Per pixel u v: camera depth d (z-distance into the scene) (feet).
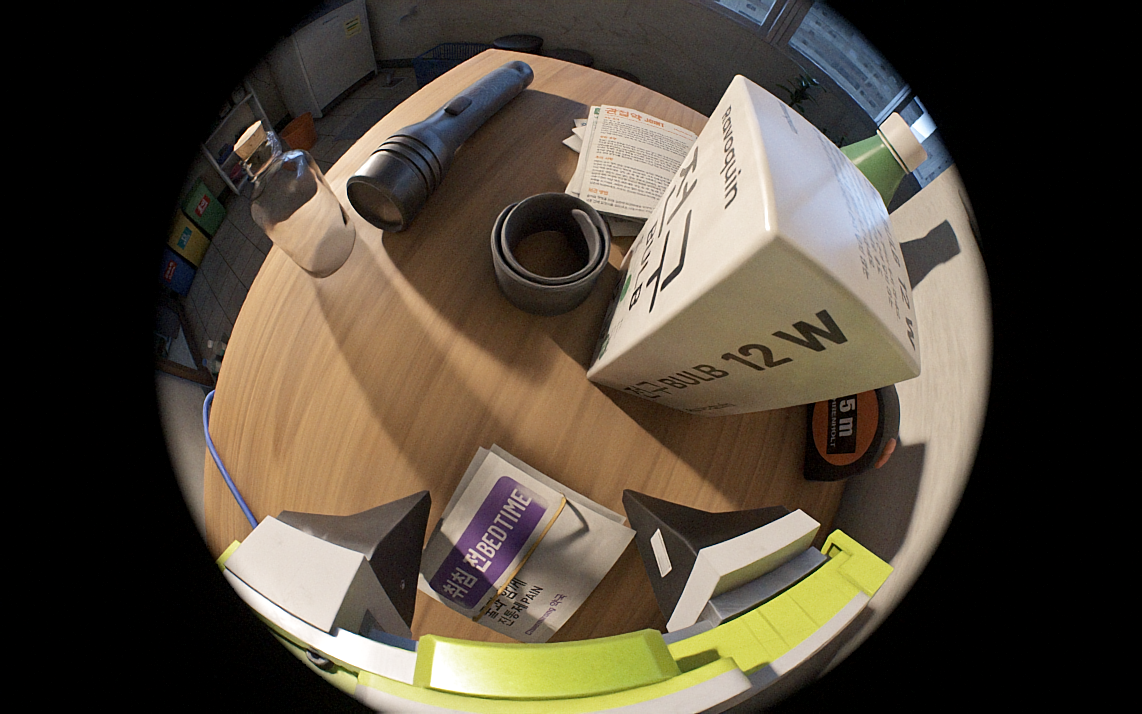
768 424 0.485
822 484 0.471
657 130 0.565
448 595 0.266
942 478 0.178
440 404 0.416
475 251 0.483
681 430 0.459
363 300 0.433
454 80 0.615
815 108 2.604
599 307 0.489
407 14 2.705
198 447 1.124
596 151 0.521
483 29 3.459
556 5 2.759
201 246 2.364
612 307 0.441
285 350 0.382
